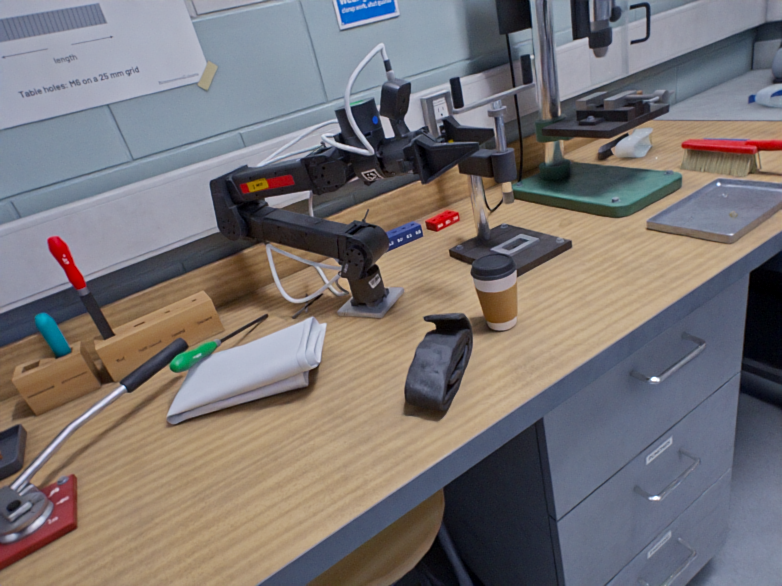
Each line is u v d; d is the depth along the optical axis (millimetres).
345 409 678
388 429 625
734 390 990
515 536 950
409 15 1139
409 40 1155
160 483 634
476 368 692
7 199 863
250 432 681
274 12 994
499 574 1117
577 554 851
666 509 982
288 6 1004
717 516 1128
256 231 932
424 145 662
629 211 1003
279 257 1114
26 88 835
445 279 948
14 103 832
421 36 1168
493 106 843
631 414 814
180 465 655
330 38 1063
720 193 996
